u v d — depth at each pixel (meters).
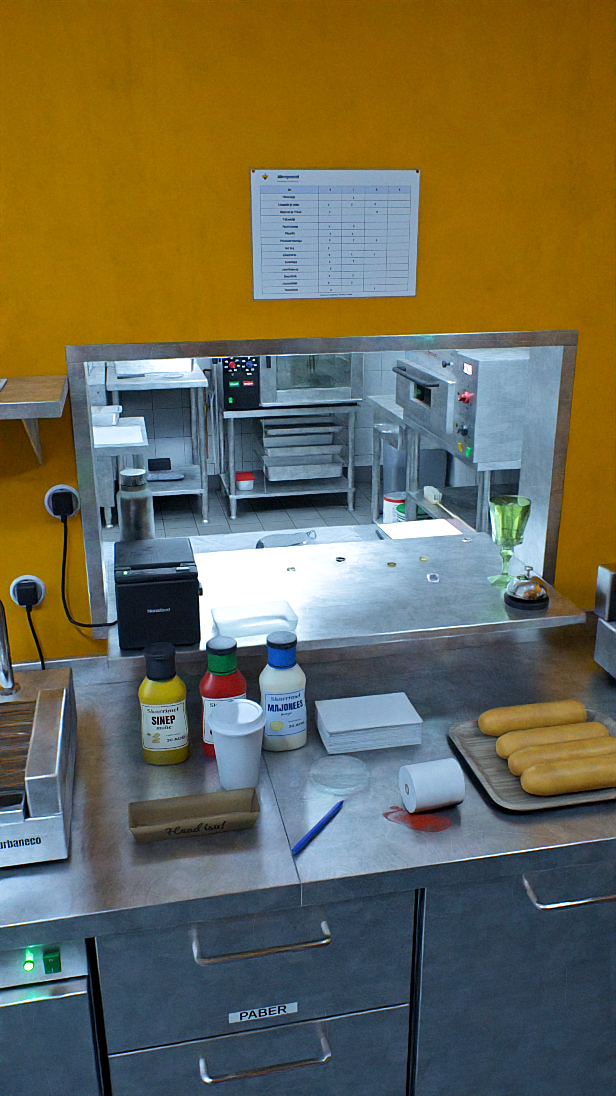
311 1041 1.316
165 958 1.212
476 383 3.136
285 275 1.562
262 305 1.576
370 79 1.487
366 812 1.350
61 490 1.615
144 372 5.510
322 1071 1.341
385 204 1.555
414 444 4.049
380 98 1.500
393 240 1.578
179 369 5.544
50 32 1.375
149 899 1.178
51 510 1.620
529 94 1.545
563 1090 1.463
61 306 1.511
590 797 1.354
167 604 1.534
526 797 1.377
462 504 3.919
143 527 1.784
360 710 1.547
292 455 5.636
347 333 1.622
